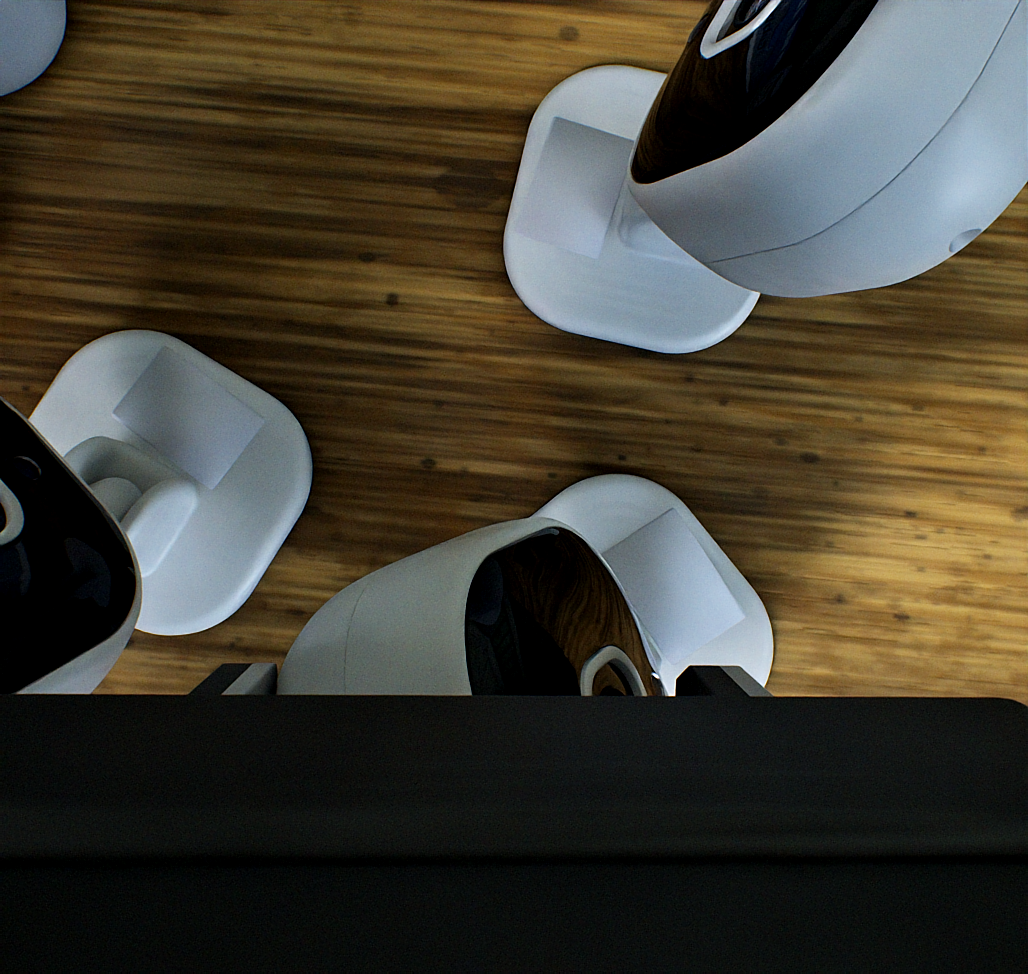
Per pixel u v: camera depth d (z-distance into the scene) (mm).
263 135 253
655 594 238
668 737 85
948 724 89
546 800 74
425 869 70
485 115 253
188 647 244
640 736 85
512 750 82
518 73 254
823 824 73
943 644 242
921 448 246
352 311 250
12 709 88
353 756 80
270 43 255
